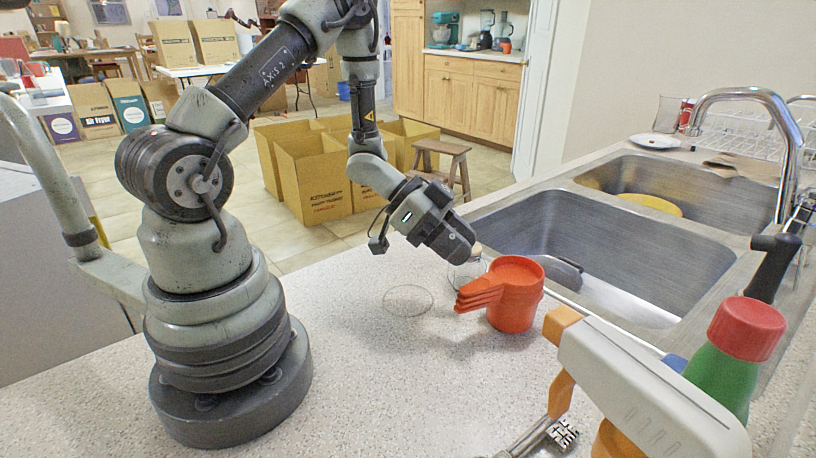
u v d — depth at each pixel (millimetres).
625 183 1272
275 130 3229
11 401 477
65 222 450
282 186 2996
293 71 428
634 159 1234
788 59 1304
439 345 549
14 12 10330
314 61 441
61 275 1291
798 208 676
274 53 385
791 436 339
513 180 3448
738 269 691
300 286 668
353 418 453
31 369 1257
